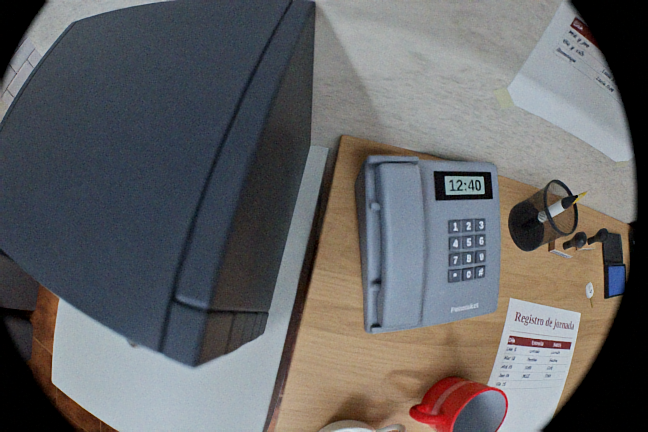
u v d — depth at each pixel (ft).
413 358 1.041
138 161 0.539
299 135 1.071
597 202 1.224
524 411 0.871
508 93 0.861
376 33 0.837
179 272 0.470
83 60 0.686
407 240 0.937
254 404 1.096
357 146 1.392
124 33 0.722
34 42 0.924
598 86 0.593
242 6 0.738
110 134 0.566
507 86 0.843
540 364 0.967
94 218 0.492
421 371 1.017
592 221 1.260
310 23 0.759
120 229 0.486
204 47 0.664
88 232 0.481
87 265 0.456
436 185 1.082
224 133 0.565
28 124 0.597
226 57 0.645
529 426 0.824
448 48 0.801
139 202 0.507
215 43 0.668
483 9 0.609
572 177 1.138
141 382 1.091
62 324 1.153
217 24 0.703
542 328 1.042
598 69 0.535
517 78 0.781
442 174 1.086
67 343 1.113
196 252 0.476
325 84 1.131
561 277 1.140
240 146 0.551
